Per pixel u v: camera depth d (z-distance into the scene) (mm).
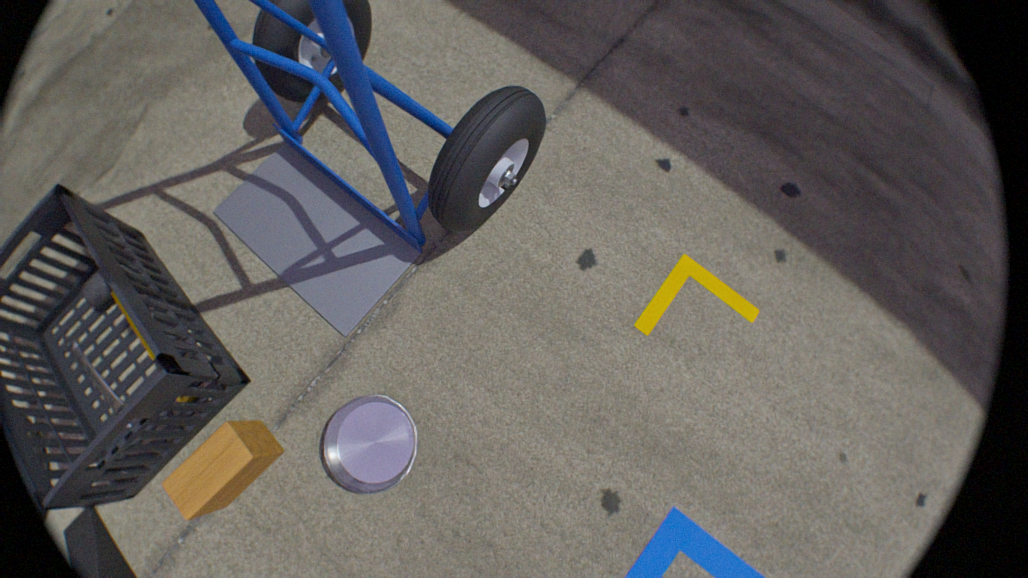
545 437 739
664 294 814
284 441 729
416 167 885
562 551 686
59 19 1030
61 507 521
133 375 749
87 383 741
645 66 969
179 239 834
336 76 883
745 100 948
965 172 915
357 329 789
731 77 966
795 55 994
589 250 837
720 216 863
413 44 977
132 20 1010
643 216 860
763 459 729
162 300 690
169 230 839
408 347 780
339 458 712
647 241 845
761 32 1012
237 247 830
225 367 705
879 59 1005
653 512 704
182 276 812
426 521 697
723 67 974
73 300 787
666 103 940
